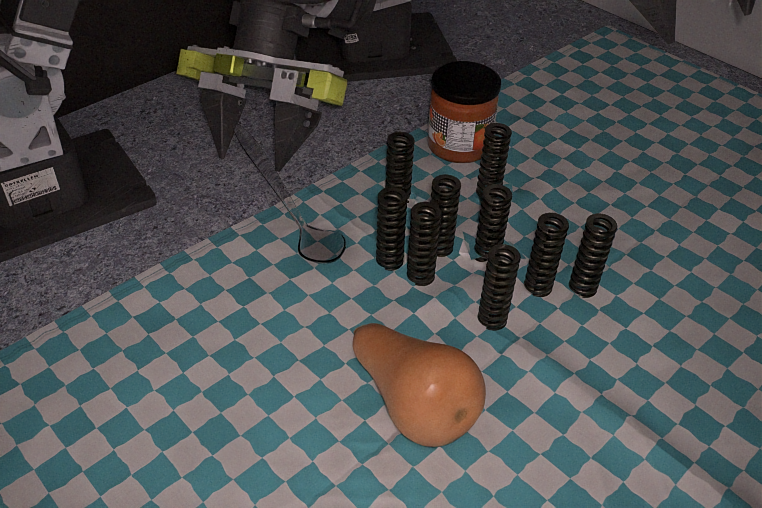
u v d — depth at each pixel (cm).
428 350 51.4
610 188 74.2
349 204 71.6
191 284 63.9
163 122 80.4
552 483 51.7
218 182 73.6
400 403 50.1
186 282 64.0
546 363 58.2
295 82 65.4
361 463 52.4
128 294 62.9
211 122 72.0
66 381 56.6
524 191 72.9
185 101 83.2
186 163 75.5
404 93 85.4
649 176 75.7
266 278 64.6
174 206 70.9
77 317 61.0
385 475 51.8
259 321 61.2
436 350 51.3
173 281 64.1
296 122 66.5
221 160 76.0
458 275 65.2
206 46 124.5
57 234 66.7
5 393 55.8
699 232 70.0
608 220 59.9
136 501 50.0
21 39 57.7
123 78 116.6
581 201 72.7
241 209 70.9
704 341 60.8
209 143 78.0
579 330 61.3
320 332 60.5
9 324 60.5
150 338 59.7
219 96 70.7
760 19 86.3
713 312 63.0
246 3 67.0
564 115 82.9
